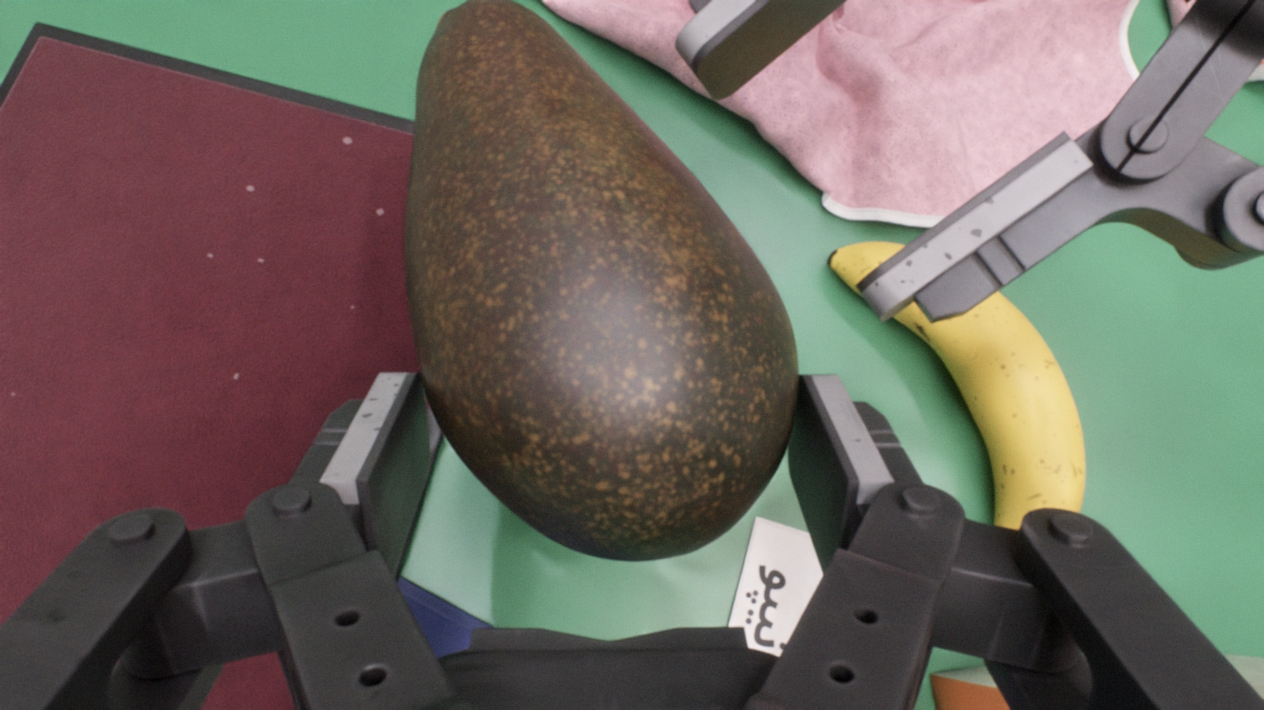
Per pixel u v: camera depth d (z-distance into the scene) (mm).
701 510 132
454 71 149
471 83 146
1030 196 122
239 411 305
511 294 126
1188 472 348
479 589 308
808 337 348
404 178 337
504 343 125
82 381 302
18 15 352
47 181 321
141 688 106
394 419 132
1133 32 409
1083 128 388
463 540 312
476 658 88
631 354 123
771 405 136
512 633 93
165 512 108
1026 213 124
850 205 363
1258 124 402
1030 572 106
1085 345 360
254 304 317
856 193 363
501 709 82
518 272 127
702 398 126
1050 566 102
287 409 307
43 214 318
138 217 321
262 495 111
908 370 348
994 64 388
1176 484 346
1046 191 121
